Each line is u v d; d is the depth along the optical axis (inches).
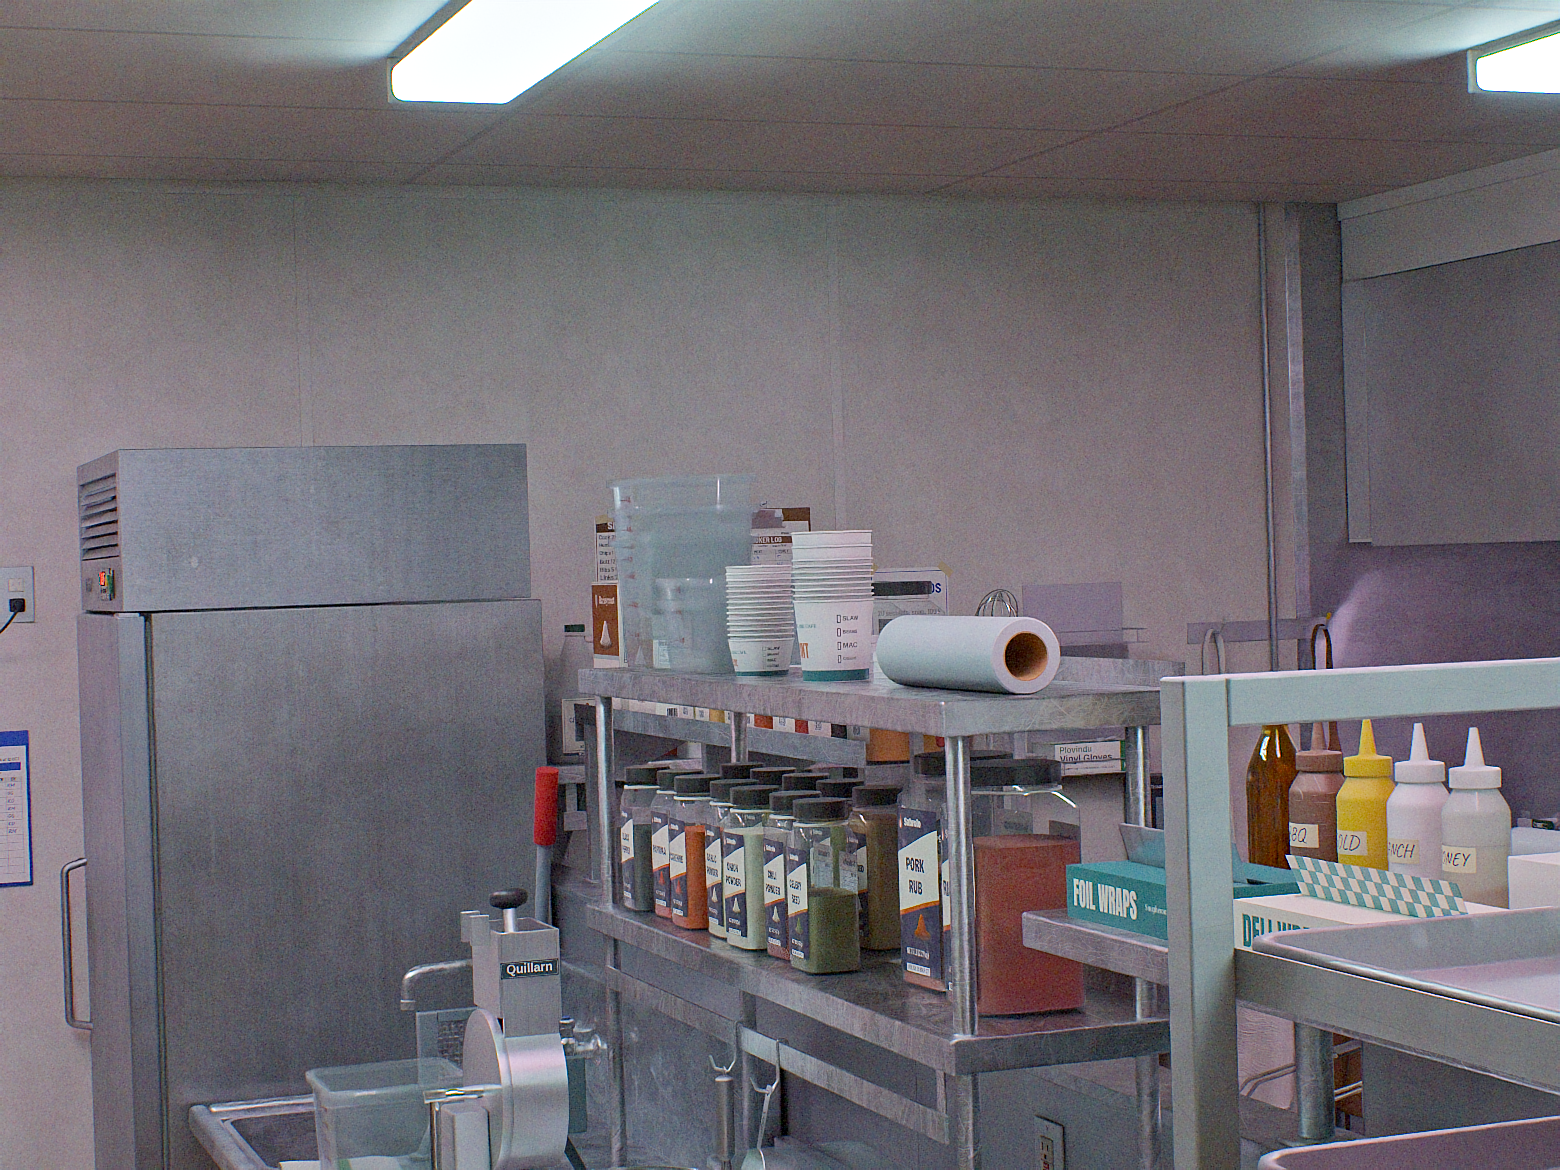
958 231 246.26
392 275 227.75
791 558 240.15
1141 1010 109.49
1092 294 251.07
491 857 201.57
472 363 230.18
